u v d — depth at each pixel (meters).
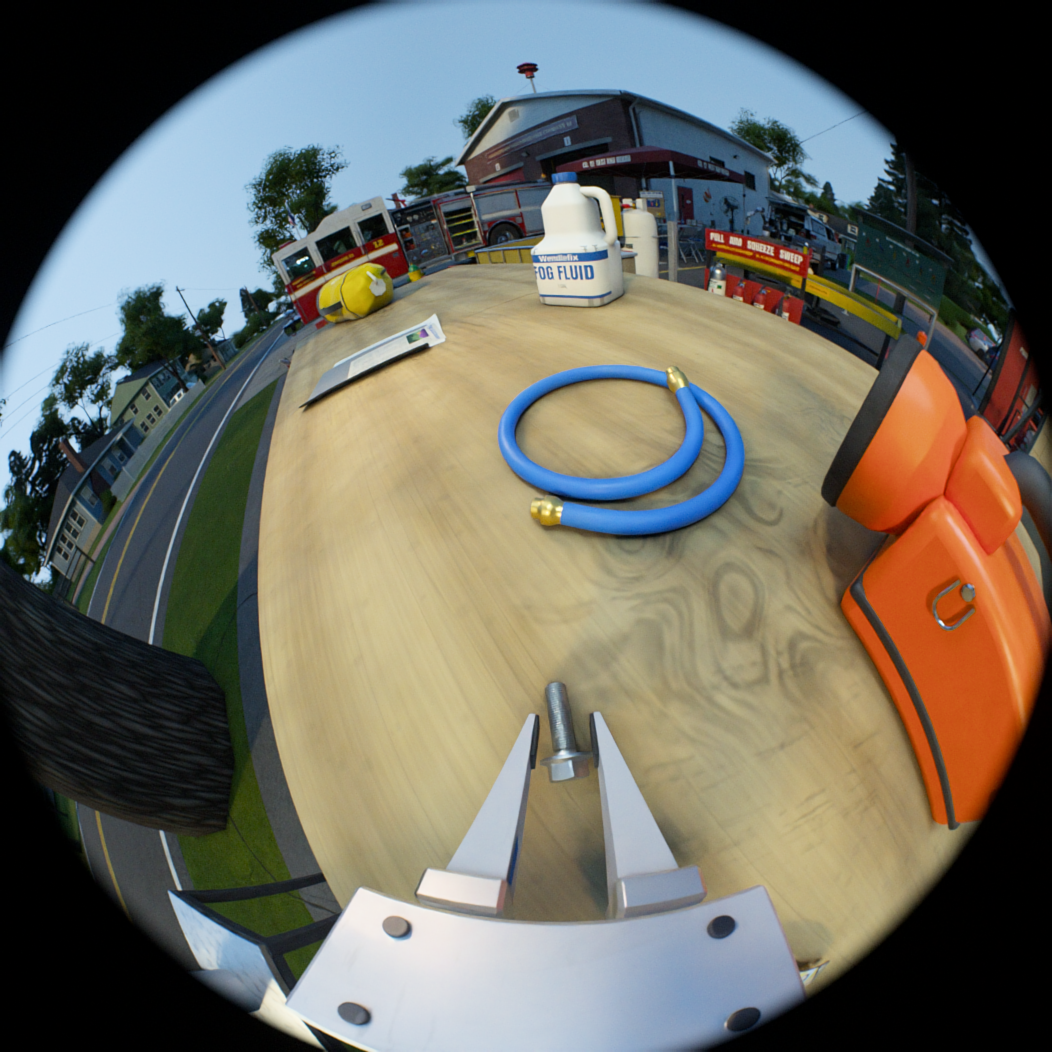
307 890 0.565
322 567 0.259
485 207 5.818
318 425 0.443
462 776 0.146
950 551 0.051
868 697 0.103
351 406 0.447
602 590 0.196
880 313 1.290
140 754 0.458
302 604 0.239
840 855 0.051
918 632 0.073
